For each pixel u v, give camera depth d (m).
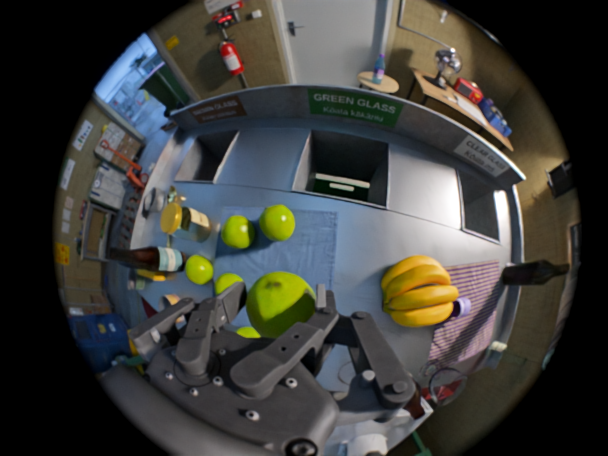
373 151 0.421
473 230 0.440
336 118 0.386
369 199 0.555
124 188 1.610
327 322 0.077
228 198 0.371
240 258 0.339
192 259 0.288
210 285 0.333
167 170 0.422
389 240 0.327
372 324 0.072
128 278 0.310
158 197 0.365
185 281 0.338
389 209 0.340
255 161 0.385
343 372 0.278
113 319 0.856
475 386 0.435
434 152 0.363
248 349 0.055
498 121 0.459
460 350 0.252
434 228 0.324
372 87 0.773
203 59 0.711
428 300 0.216
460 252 0.308
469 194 0.424
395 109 0.297
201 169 0.520
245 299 0.131
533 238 0.405
